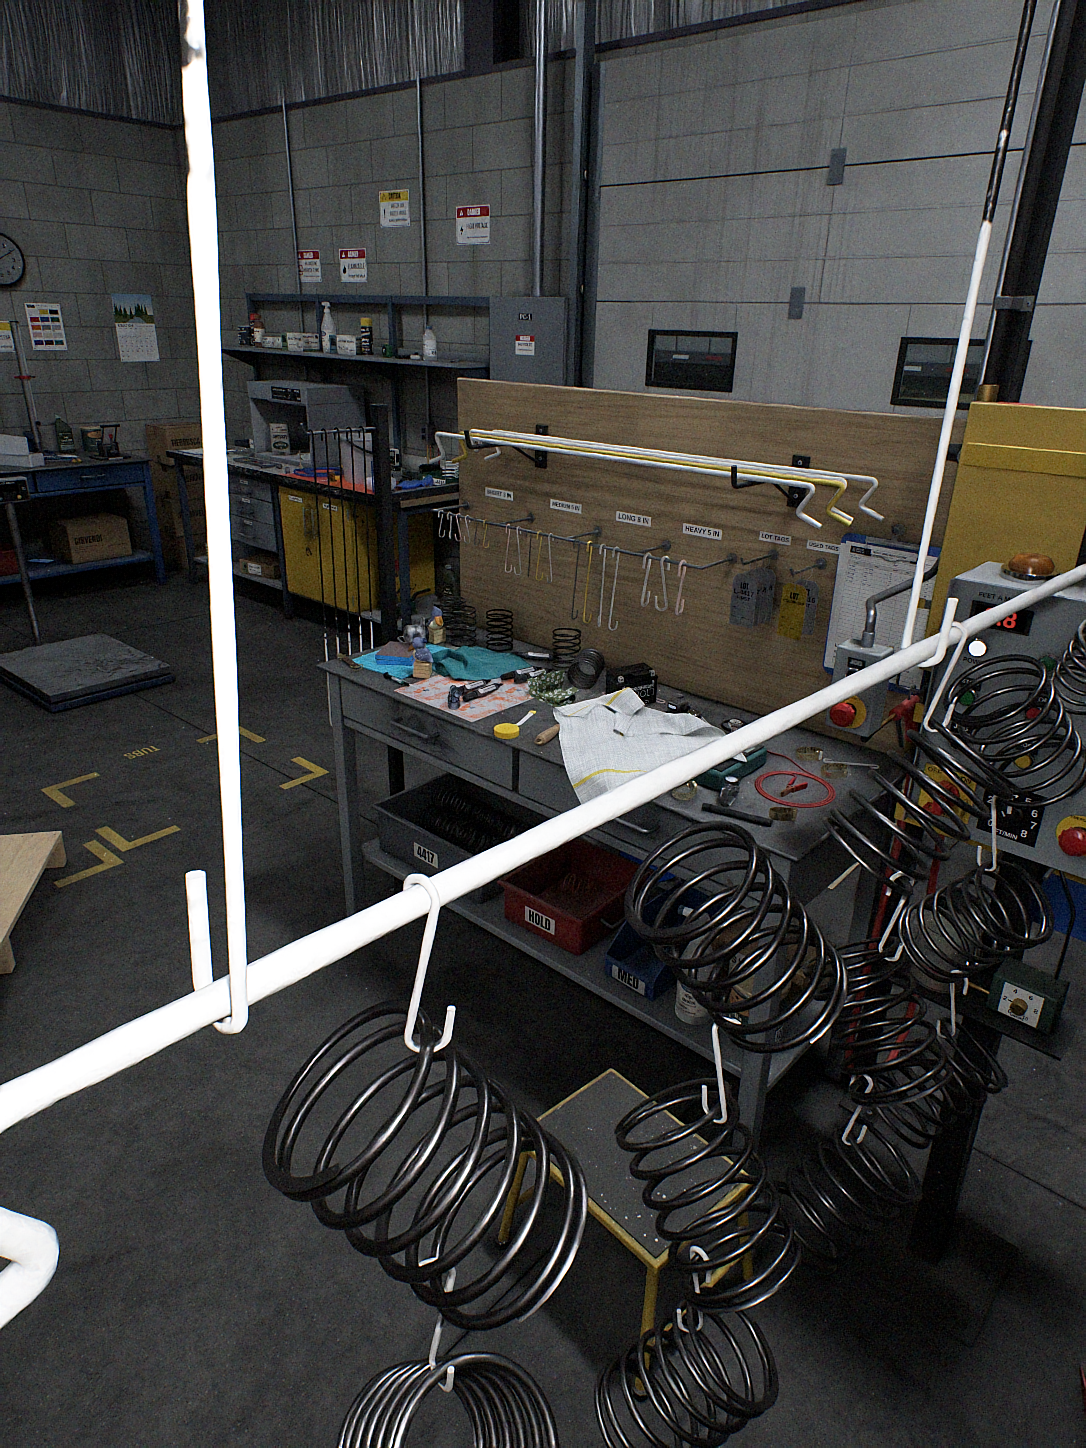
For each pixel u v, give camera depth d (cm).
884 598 167.5
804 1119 232.2
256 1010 263.8
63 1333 181.3
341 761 269.2
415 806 293.3
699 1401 172.1
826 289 380.9
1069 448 143.9
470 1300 35.7
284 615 601.8
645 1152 62.0
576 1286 191.4
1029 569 136.3
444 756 237.2
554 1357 178.6
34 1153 218.8
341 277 579.7
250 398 594.0
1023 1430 169.5
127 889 316.9
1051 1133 230.5
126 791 380.3
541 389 248.8
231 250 645.3
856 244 368.6
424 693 240.8
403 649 262.9
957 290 349.8
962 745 62.3
